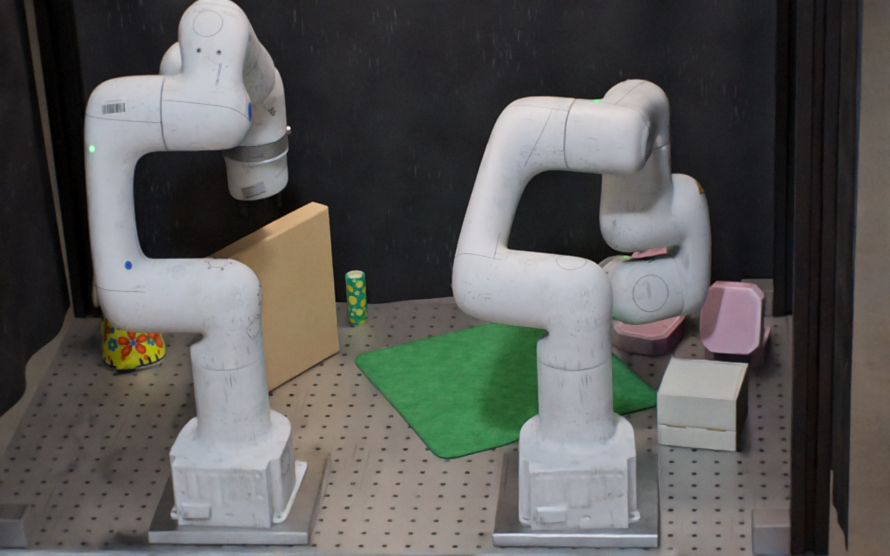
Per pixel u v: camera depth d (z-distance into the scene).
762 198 2.985
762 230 3.004
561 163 2.586
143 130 2.460
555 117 2.574
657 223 2.683
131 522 2.623
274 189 2.768
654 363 2.899
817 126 2.291
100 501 2.667
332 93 2.972
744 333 2.831
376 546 2.552
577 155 2.569
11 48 2.860
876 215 3.494
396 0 2.915
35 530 2.618
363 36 2.931
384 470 2.698
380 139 2.990
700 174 2.981
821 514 2.468
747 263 3.020
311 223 2.866
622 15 2.896
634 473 2.527
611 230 2.695
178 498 2.567
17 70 2.882
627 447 2.535
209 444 2.579
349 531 2.583
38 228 2.972
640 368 2.889
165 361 2.970
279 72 2.977
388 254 3.059
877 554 3.746
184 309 2.504
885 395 3.622
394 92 2.966
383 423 2.797
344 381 2.897
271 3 2.939
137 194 3.072
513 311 2.484
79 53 2.972
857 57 2.248
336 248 3.064
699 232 2.707
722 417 2.680
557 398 2.512
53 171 3.573
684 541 2.530
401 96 2.969
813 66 2.256
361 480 2.680
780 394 2.812
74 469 2.736
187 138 2.463
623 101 2.584
